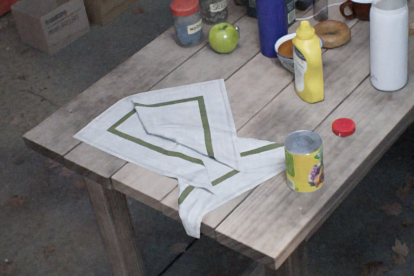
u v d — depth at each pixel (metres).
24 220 2.884
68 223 2.839
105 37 3.828
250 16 2.196
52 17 3.693
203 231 1.612
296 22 2.142
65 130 1.903
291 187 1.631
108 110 1.941
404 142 2.929
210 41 2.047
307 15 2.163
